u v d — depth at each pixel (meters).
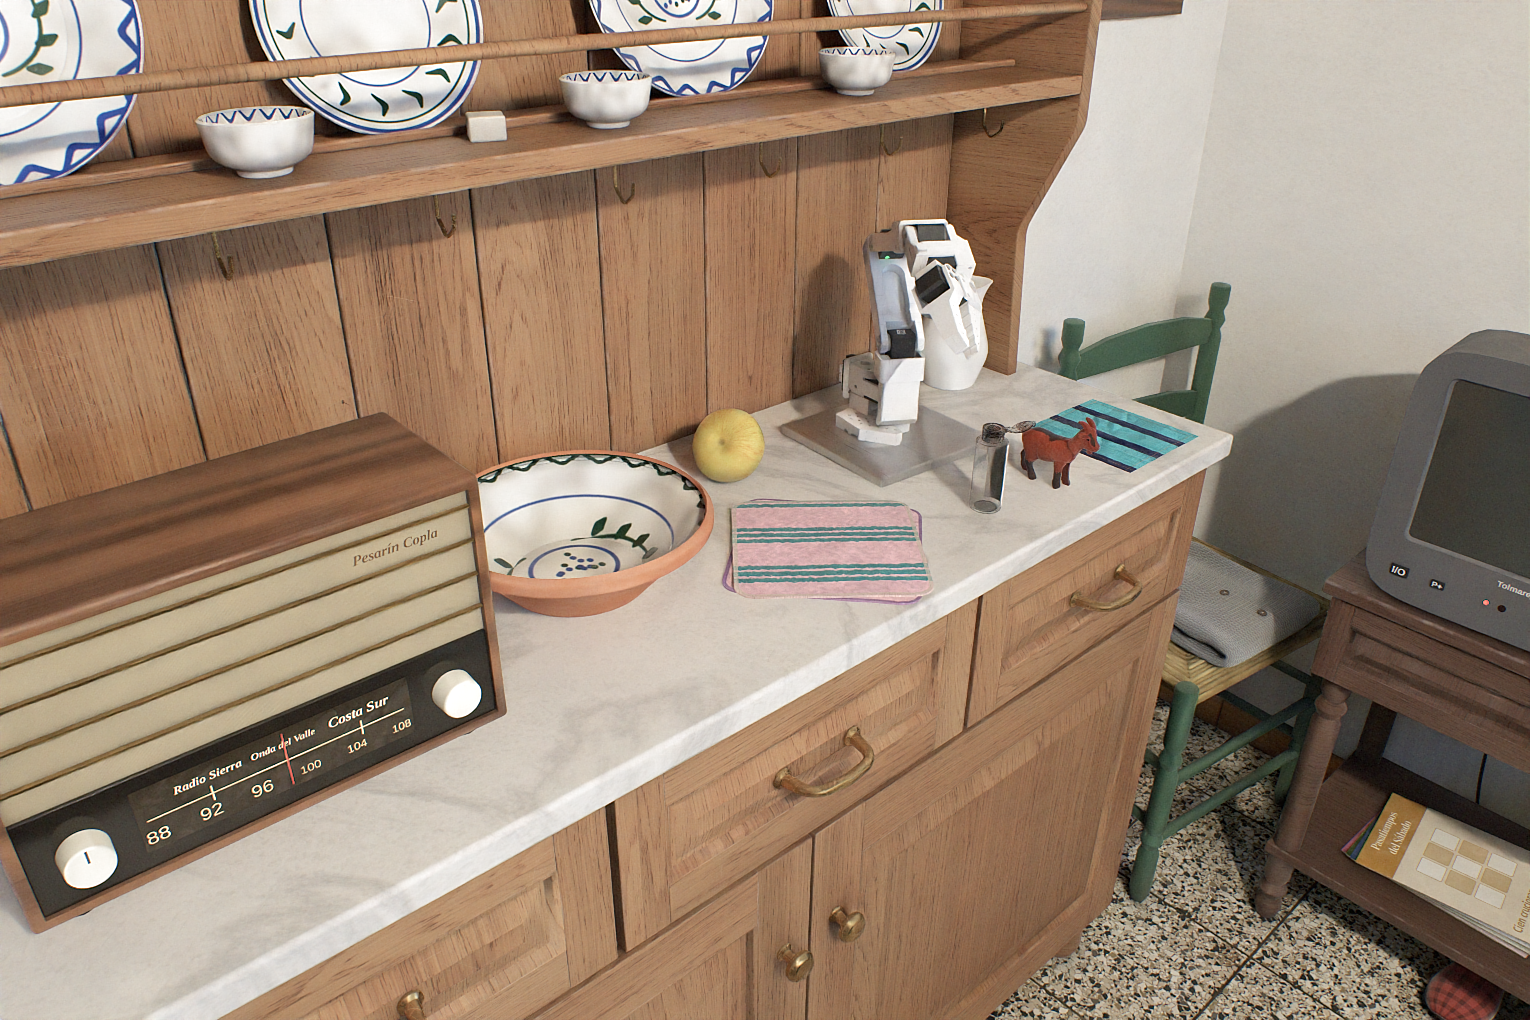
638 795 0.912
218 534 0.722
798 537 1.170
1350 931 1.893
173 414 0.972
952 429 1.391
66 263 0.874
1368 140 1.797
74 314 0.891
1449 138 1.707
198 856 0.758
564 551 1.127
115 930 0.717
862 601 1.069
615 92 0.957
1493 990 1.730
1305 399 2.014
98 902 0.720
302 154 0.809
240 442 1.022
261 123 0.775
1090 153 1.781
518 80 1.076
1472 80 1.658
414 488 0.781
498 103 1.071
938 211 1.561
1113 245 1.925
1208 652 1.811
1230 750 1.914
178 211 0.741
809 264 1.430
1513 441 1.390
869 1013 1.360
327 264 1.017
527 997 0.910
